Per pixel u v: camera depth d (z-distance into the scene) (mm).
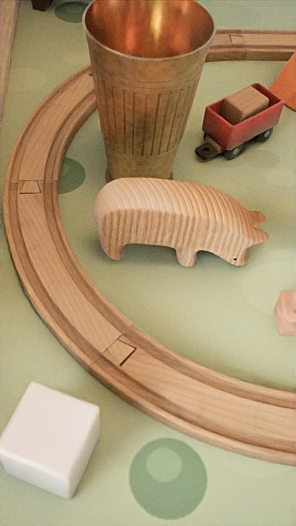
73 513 291
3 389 331
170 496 299
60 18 585
